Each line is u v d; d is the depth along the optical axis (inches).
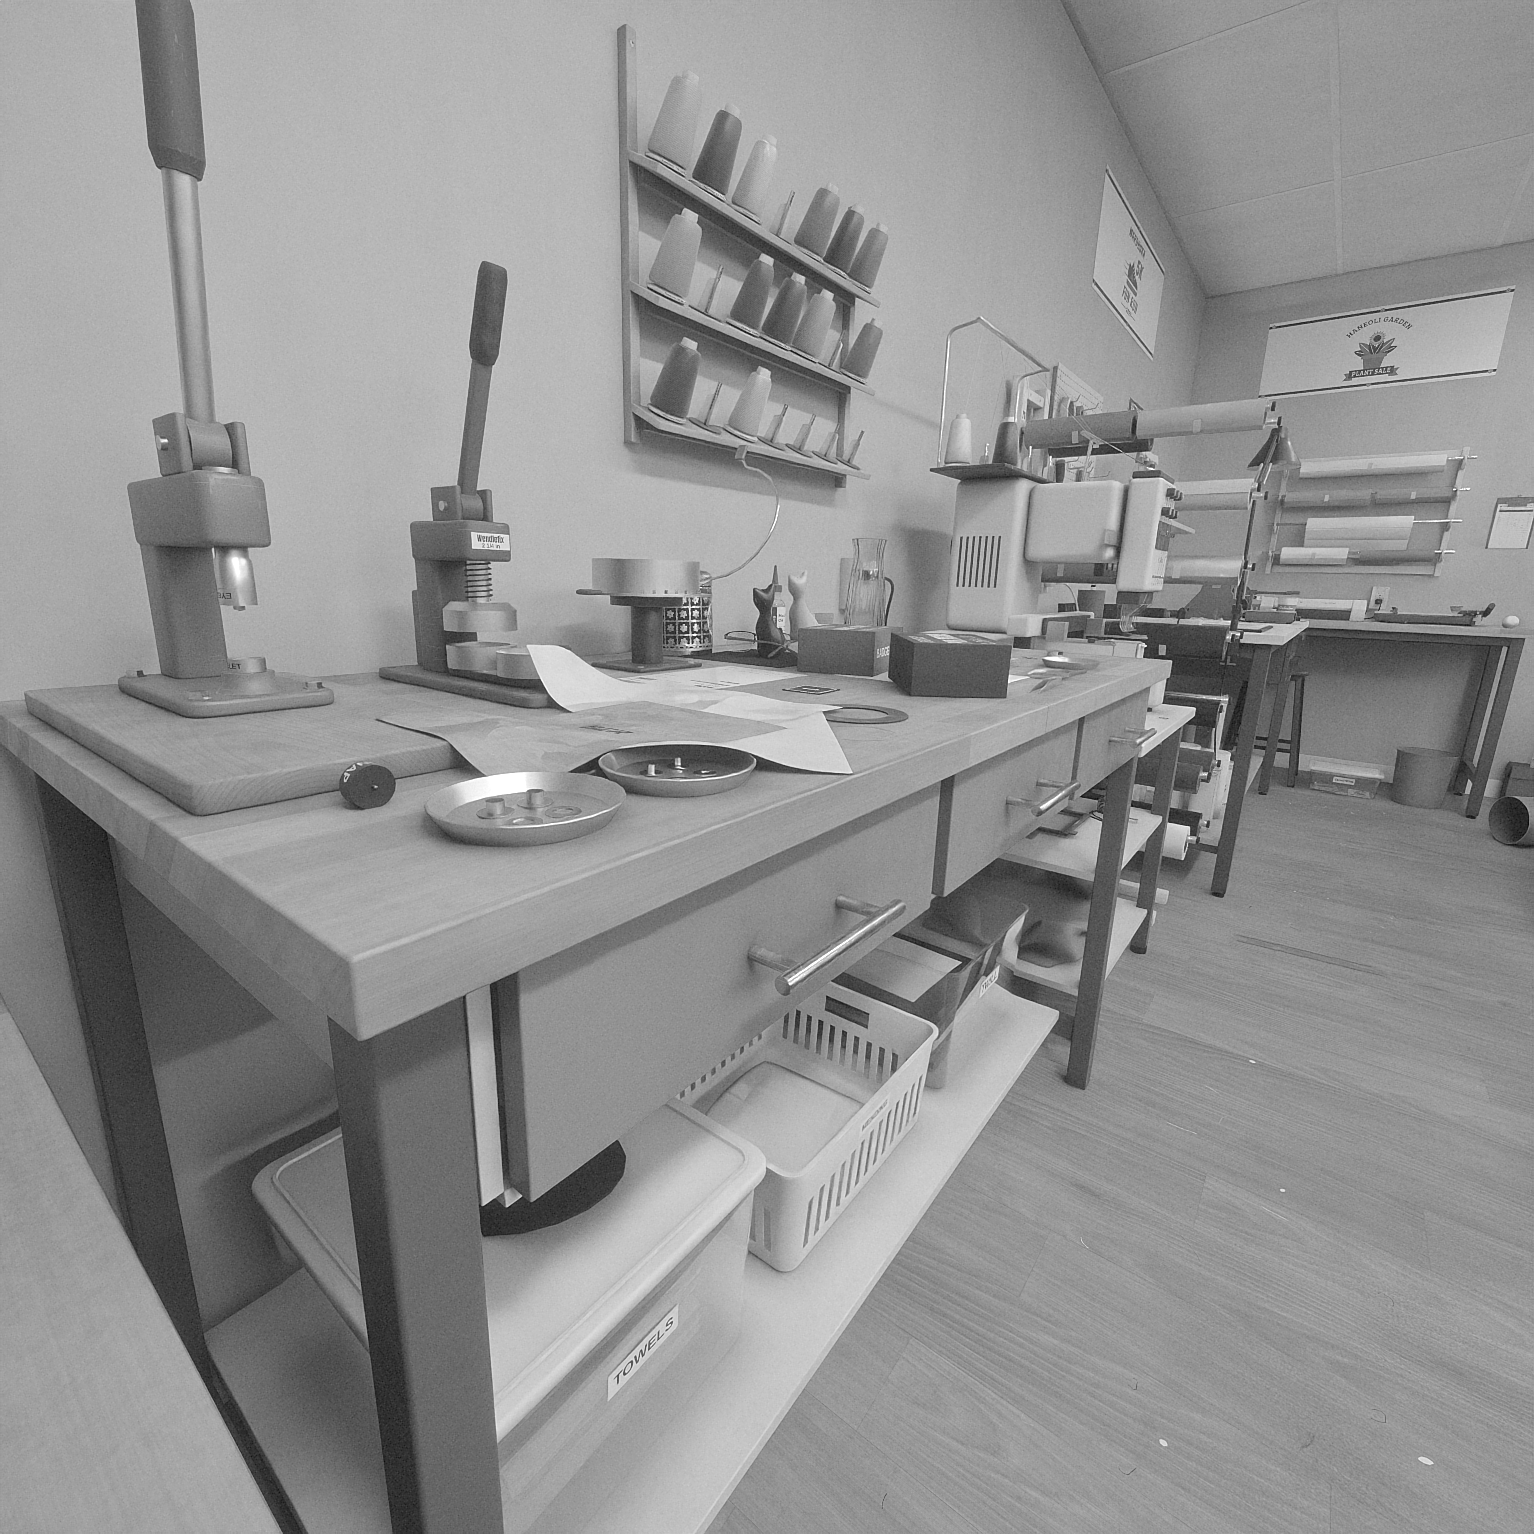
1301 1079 63.33
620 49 41.49
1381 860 116.50
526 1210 28.08
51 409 26.37
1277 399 166.19
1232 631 88.36
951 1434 36.13
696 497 52.32
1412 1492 34.32
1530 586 147.14
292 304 31.53
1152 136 110.53
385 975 9.93
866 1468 34.65
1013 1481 34.30
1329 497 159.67
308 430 32.77
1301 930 91.43
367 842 13.58
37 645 27.08
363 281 33.52
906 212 67.39
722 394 52.68
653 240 45.76
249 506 20.93
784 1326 34.70
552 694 27.58
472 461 30.27
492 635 41.52
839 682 36.92
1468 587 152.57
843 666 39.58
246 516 20.91
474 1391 13.95
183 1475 9.01
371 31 32.17
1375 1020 72.46
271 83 29.75
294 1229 28.05
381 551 36.06
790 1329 34.57
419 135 34.35
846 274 61.46
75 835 26.54
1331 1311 42.88
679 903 15.54
